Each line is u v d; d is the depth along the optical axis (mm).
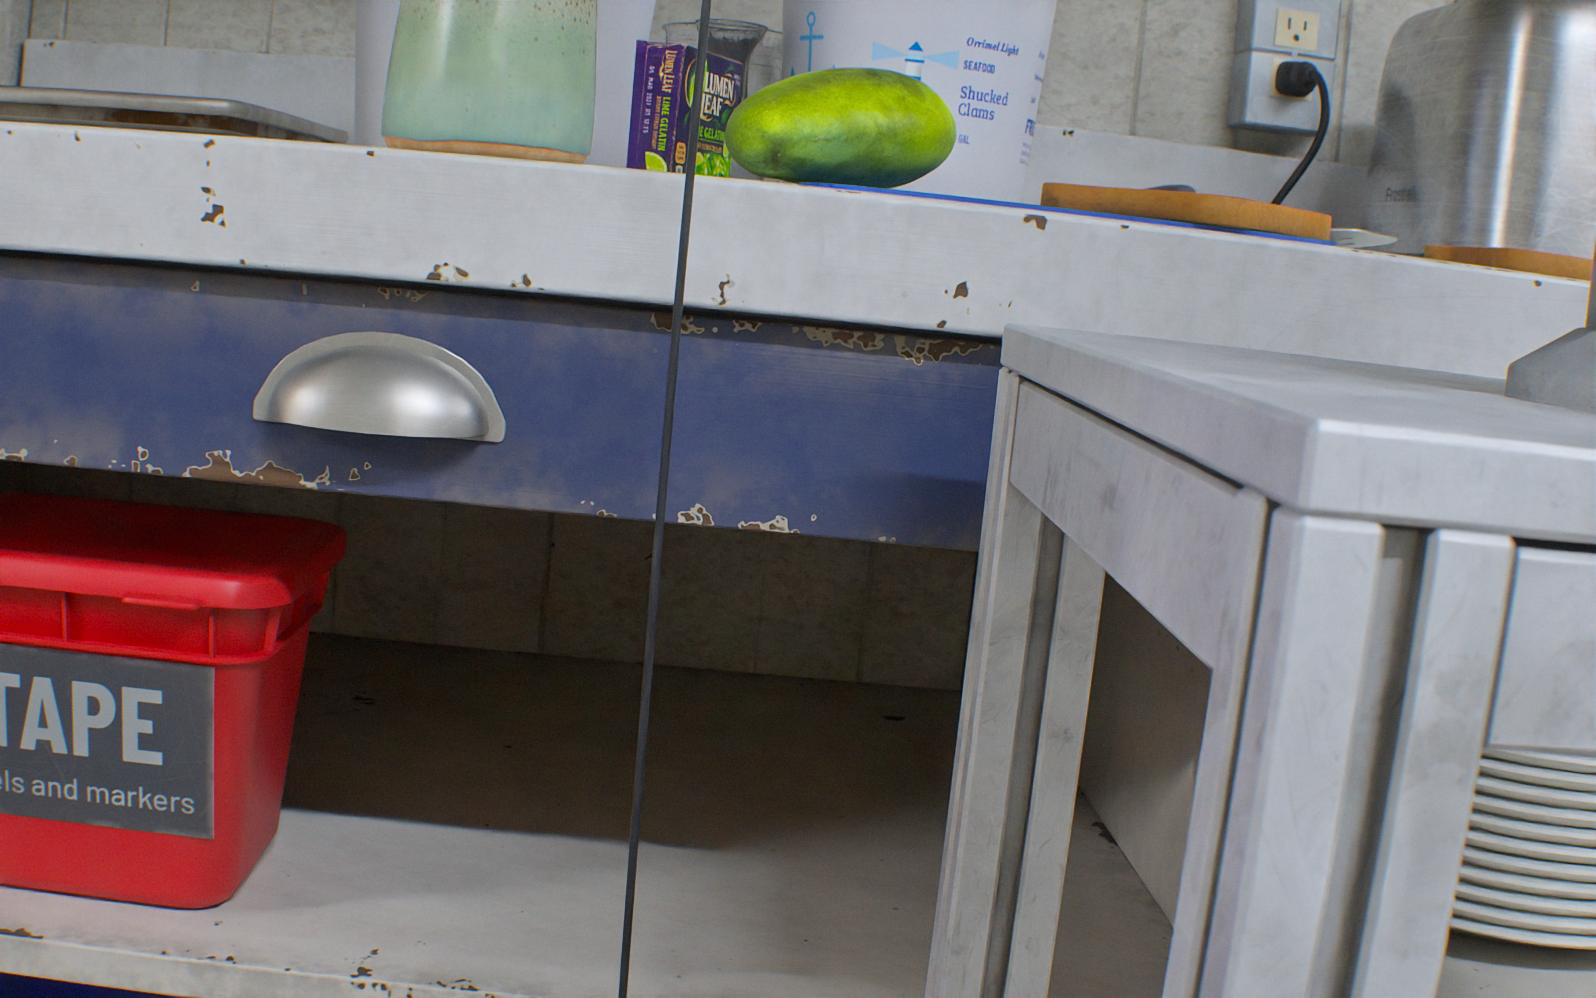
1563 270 803
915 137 822
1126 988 850
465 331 716
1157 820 998
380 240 694
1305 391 379
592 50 748
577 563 1416
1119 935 922
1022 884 640
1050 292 708
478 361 718
